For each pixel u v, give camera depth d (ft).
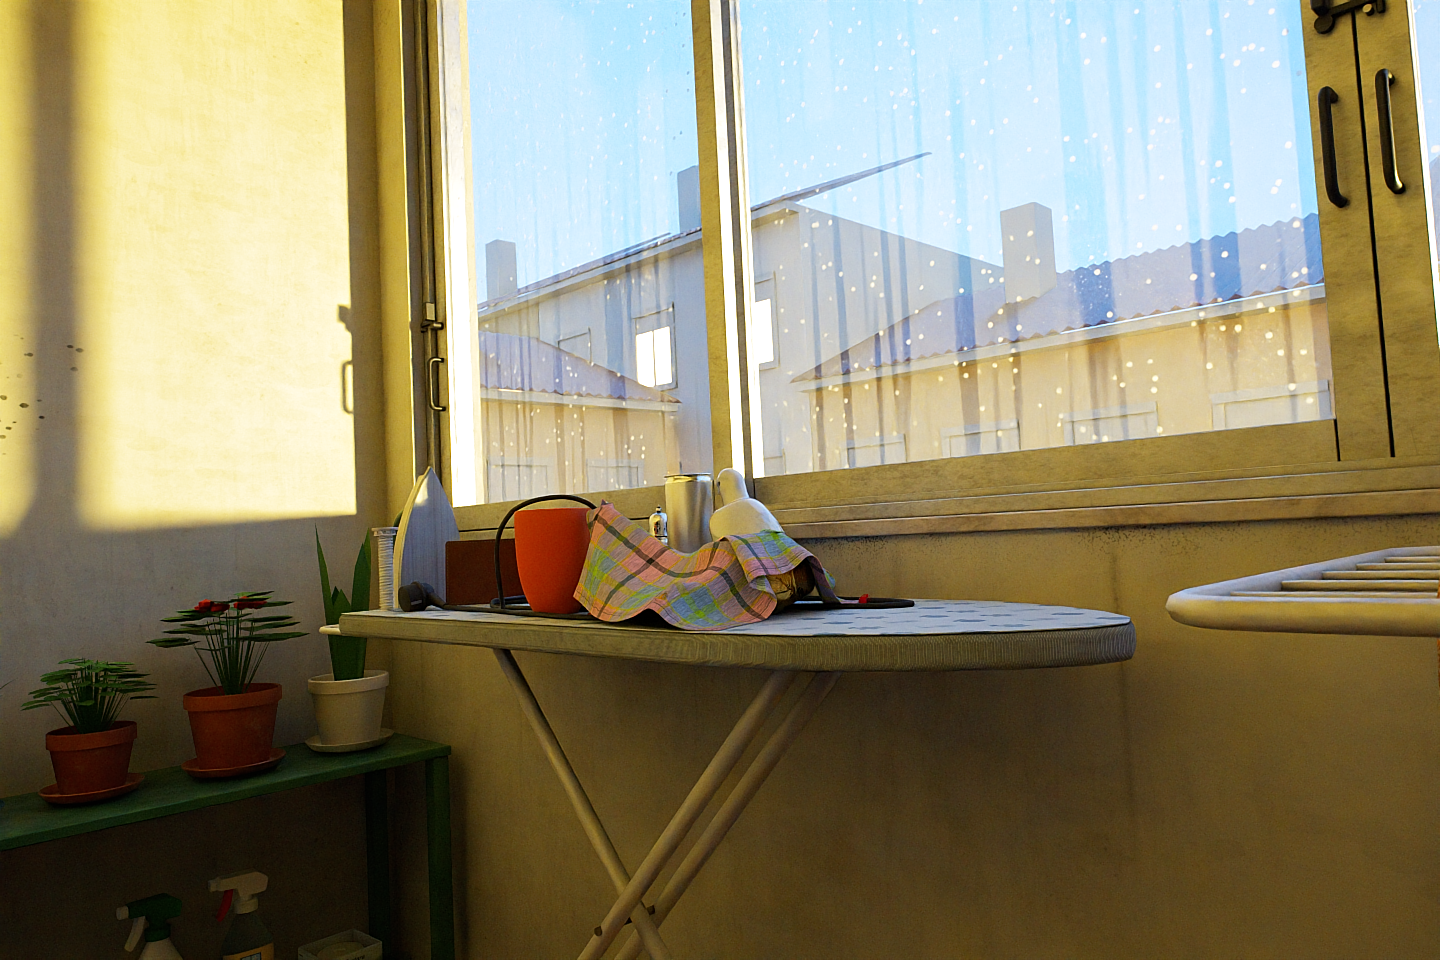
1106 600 3.235
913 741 3.761
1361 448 2.972
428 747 5.887
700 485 3.909
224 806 5.947
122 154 5.831
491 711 5.861
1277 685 2.875
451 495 6.488
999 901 3.500
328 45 6.785
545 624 3.286
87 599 5.531
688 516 3.887
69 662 5.448
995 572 3.521
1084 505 3.393
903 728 3.793
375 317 6.873
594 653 3.091
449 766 6.200
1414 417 2.878
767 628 2.768
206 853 5.858
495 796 5.823
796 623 2.873
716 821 3.647
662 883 4.770
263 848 6.085
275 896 6.113
